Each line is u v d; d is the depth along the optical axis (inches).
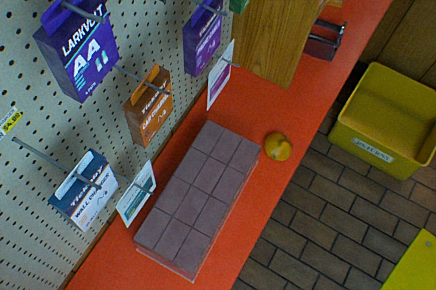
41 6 20.23
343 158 88.92
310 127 51.56
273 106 52.44
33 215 29.15
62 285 43.28
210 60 46.75
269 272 79.83
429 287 79.73
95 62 18.13
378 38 86.43
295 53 47.09
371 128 91.56
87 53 17.30
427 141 88.42
